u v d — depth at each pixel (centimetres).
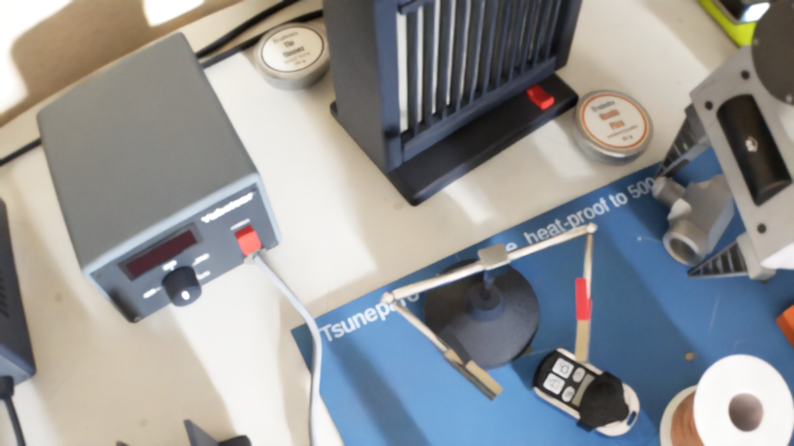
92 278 38.2
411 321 38.0
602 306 46.7
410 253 48.0
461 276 38.6
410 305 46.6
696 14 56.2
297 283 47.2
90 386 44.8
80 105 41.3
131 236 38.1
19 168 50.4
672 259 47.9
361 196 49.4
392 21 34.1
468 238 48.4
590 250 39.4
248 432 44.0
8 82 50.3
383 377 45.1
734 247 43.3
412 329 46.1
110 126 40.6
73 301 46.7
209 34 54.5
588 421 42.9
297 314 46.5
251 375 45.2
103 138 40.4
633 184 49.8
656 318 46.5
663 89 53.0
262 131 51.1
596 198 49.3
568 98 50.3
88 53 53.7
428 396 44.7
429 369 45.2
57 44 50.4
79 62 54.0
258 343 45.9
